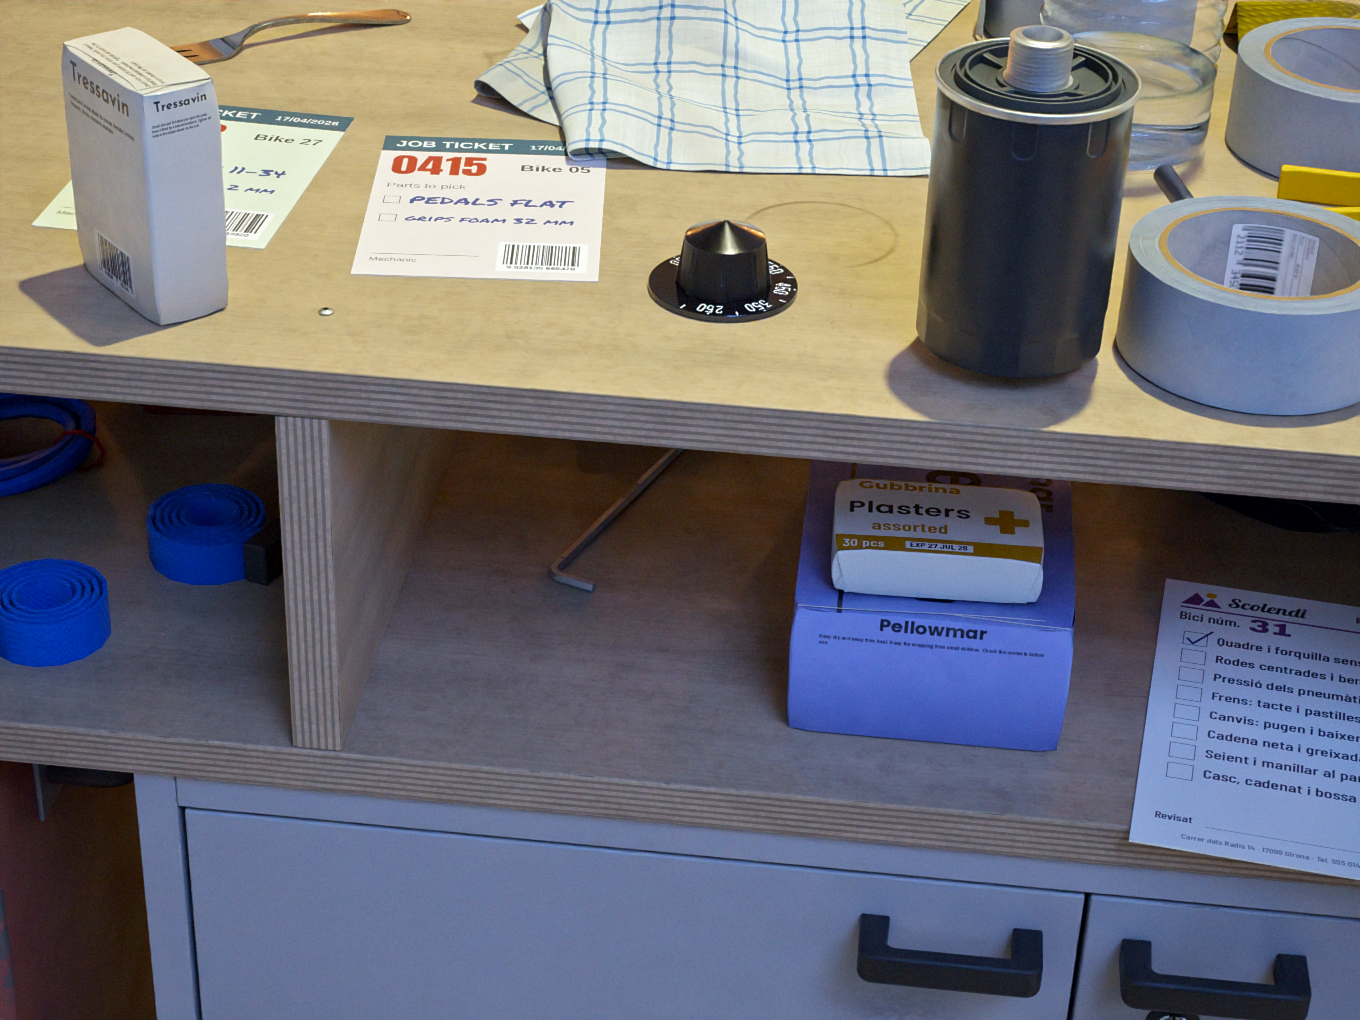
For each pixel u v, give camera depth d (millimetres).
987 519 1142
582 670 1191
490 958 1189
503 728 1151
